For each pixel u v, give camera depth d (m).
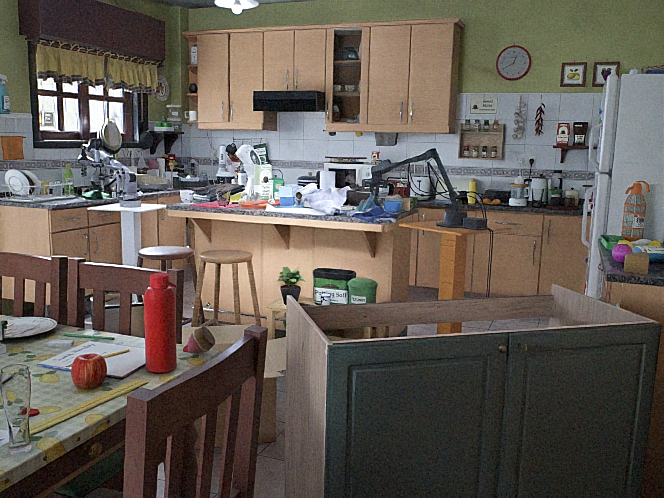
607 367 1.764
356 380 1.565
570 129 5.045
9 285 4.408
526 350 1.682
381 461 1.623
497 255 4.841
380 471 1.627
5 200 4.334
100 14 4.930
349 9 5.564
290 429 2.009
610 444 1.815
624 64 4.841
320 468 1.633
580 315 2.125
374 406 1.590
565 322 2.205
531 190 4.945
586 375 1.749
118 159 5.555
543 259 4.721
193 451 1.664
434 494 1.684
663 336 2.270
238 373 1.199
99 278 1.946
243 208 3.832
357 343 1.562
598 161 3.328
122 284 1.925
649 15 4.729
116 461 1.645
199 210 3.858
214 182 6.300
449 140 5.410
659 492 2.355
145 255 3.582
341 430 1.577
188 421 1.042
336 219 3.537
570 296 2.175
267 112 5.772
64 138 5.019
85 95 5.138
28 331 1.754
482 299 2.195
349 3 5.556
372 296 3.412
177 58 6.111
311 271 3.940
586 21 4.892
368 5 5.497
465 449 1.685
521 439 1.735
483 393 1.676
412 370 1.601
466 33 5.233
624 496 1.871
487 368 1.665
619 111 3.100
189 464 1.654
